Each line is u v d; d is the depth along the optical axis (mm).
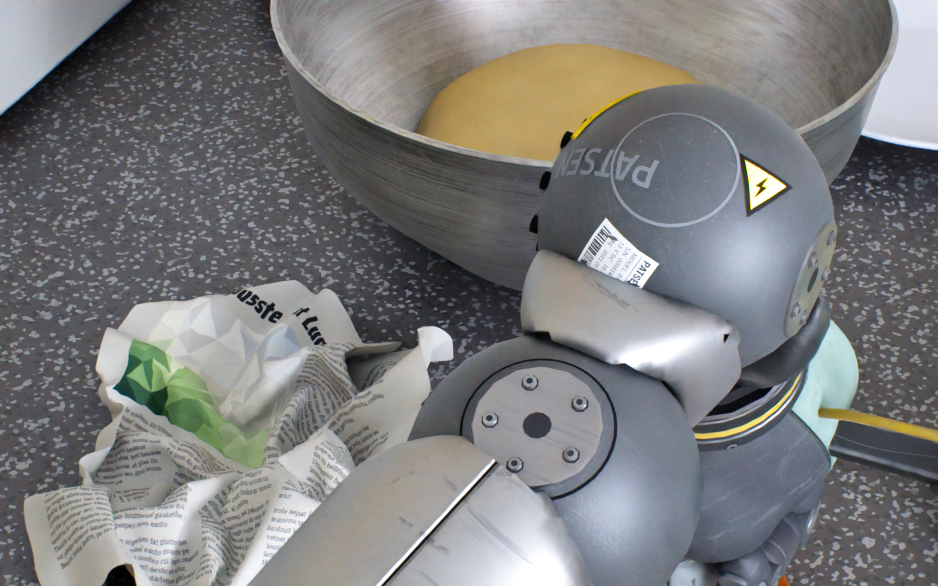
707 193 596
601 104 1038
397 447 584
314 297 997
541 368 582
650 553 580
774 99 1104
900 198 1106
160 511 878
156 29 1226
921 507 928
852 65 1066
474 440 576
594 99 1040
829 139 966
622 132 610
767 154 605
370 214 1090
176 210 1091
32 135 1142
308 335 974
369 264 1058
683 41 1140
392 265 1057
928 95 1164
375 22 1118
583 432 573
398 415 917
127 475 934
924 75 1178
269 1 1251
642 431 578
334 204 1096
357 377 975
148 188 1105
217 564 870
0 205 1092
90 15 1183
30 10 1129
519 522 562
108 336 965
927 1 1234
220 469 935
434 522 561
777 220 601
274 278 1048
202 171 1118
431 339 959
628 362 586
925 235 1081
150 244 1068
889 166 1128
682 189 597
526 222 946
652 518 577
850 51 1070
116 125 1150
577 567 567
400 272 1053
